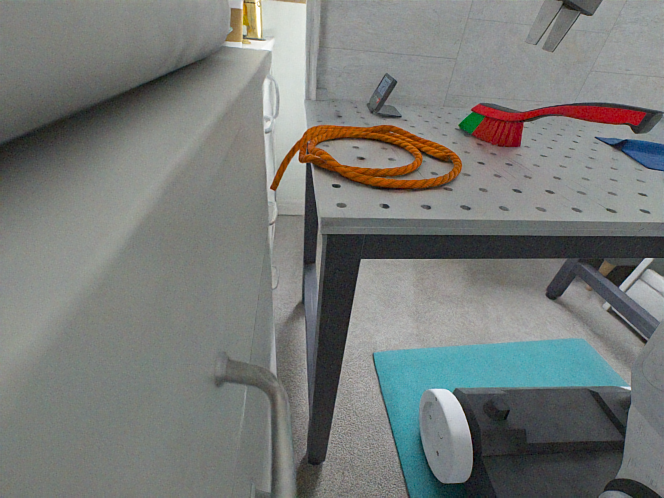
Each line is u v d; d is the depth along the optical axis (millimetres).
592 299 1378
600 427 713
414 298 1291
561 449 678
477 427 680
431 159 495
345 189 380
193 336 137
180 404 122
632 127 413
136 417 88
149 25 115
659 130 835
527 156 550
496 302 1312
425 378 987
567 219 363
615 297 1076
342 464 784
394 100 833
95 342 51
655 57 837
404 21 729
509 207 376
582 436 694
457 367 1029
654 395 466
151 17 115
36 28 65
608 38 797
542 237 387
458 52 780
